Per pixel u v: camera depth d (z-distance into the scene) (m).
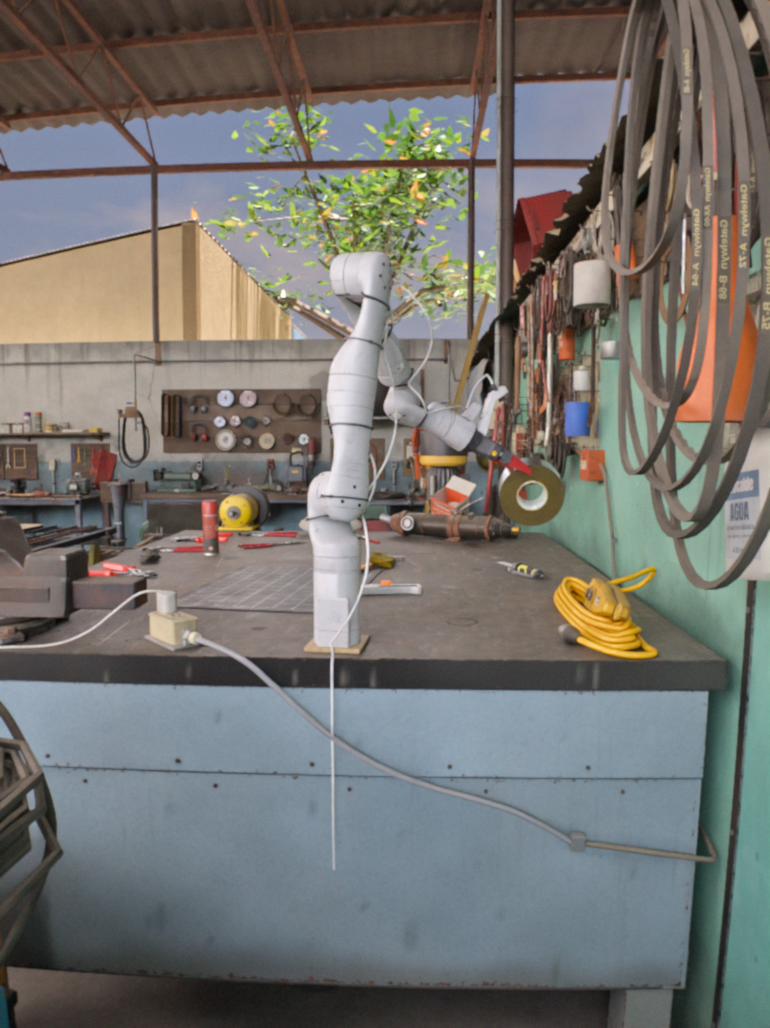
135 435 7.039
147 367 6.969
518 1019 1.635
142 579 1.509
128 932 1.412
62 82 6.269
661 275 1.632
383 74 6.460
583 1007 1.668
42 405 7.042
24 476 7.096
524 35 5.862
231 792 1.373
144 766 1.367
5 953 0.659
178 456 7.044
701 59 0.834
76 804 1.388
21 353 6.998
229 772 1.373
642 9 1.000
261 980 1.416
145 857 1.393
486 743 1.338
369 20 5.512
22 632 1.448
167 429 6.843
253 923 1.399
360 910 1.388
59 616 1.437
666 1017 1.406
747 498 1.042
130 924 1.410
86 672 1.347
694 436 1.549
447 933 1.387
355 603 1.316
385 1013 1.657
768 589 1.213
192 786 1.375
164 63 6.041
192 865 1.391
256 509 3.503
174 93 6.611
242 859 1.386
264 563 2.387
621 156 1.805
